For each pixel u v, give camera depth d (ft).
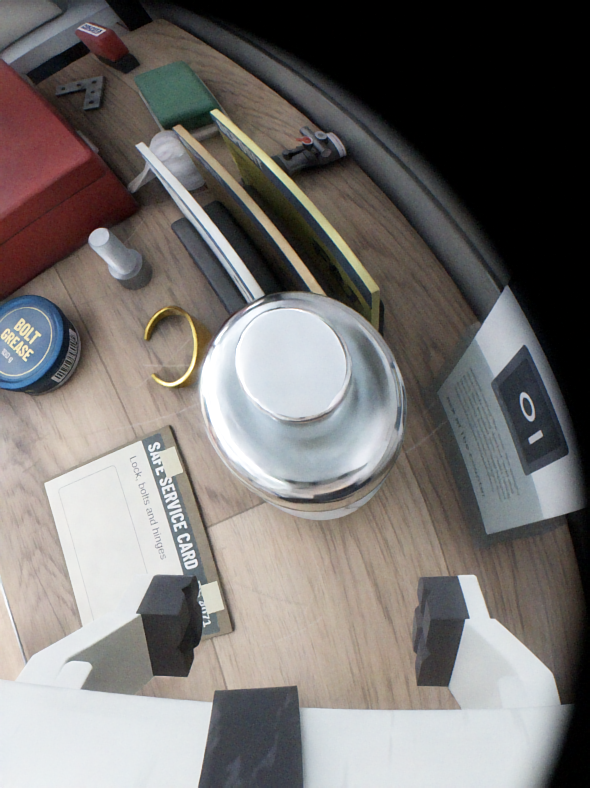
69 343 1.301
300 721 0.201
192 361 1.102
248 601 1.115
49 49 1.254
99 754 0.228
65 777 0.224
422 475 0.853
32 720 0.261
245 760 0.184
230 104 0.990
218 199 0.930
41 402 1.435
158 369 1.228
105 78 1.222
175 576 0.382
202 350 1.099
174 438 1.204
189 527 1.187
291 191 0.635
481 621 0.217
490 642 0.200
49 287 1.408
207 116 0.968
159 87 1.000
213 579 1.155
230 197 0.769
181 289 1.173
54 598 1.422
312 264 0.814
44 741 0.247
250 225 0.785
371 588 0.938
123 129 1.214
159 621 0.354
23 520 1.477
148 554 1.250
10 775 0.235
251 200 0.683
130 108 1.188
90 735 0.240
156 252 1.204
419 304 0.801
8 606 1.510
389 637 0.909
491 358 0.507
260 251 0.885
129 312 1.265
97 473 1.327
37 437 1.446
